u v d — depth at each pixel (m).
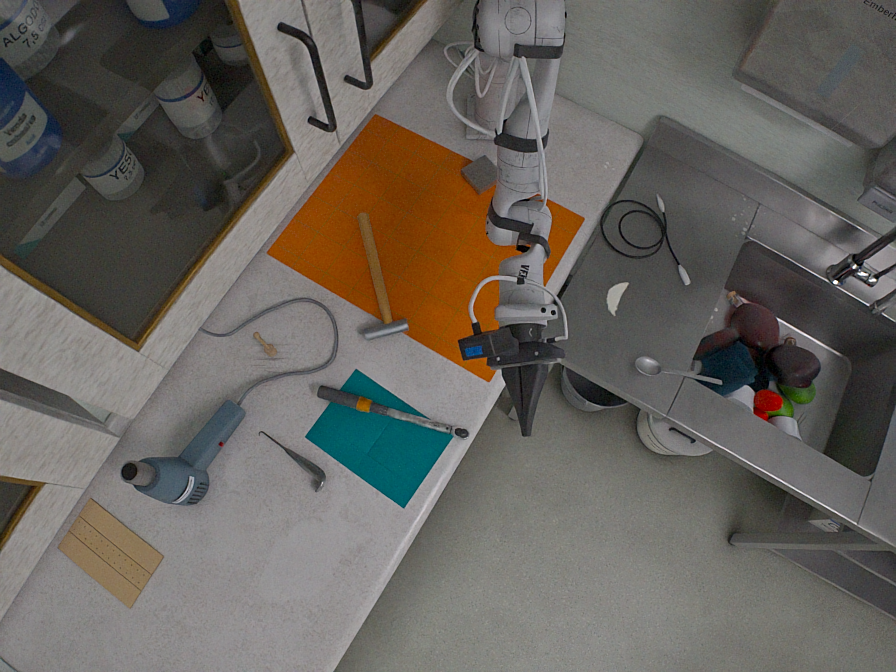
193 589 0.995
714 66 1.058
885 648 1.737
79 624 0.966
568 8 1.130
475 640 1.773
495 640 1.774
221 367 1.134
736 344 1.385
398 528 1.037
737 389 1.279
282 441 1.087
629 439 1.988
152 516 1.037
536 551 1.866
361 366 1.137
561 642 1.771
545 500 1.920
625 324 1.169
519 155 0.790
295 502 1.050
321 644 0.969
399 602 1.811
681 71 1.113
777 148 1.136
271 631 0.975
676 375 1.134
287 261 1.209
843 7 0.707
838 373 1.377
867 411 1.209
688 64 1.089
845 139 0.938
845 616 1.779
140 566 1.003
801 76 0.839
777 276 1.293
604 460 1.964
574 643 1.770
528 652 1.761
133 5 0.415
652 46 1.100
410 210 1.250
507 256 1.216
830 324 1.321
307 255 1.214
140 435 1.087
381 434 1.093
